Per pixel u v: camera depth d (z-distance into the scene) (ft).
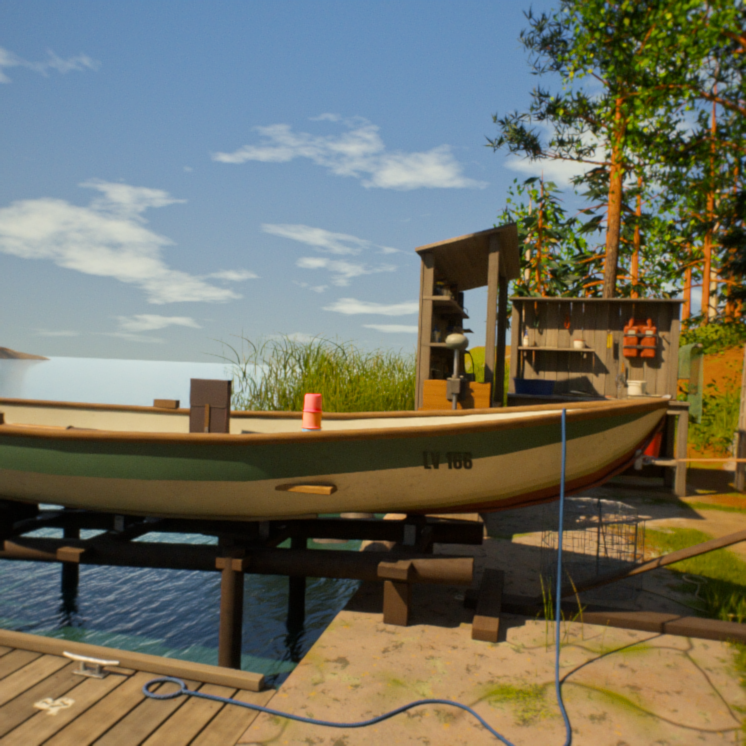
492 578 9.716
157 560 9.054
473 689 6.604
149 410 12.780
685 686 6.854
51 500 9.054
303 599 11.029
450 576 8.002
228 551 8.430
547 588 9.835
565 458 8.138
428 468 7.726
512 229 12.671
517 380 19.534
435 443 7.576
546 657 7.424
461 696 6.452
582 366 20.446
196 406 11.747
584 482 8.560
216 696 6.190
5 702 6.021
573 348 20.085
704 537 13.465
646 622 8.292
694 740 5.829
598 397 18.936
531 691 6.608
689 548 8.395
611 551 12.084
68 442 8.078
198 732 5.667
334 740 5.603
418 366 13.072
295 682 6.601
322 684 6.582
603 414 7.801
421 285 13.055
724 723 6.141
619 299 19.613
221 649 8.467
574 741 5.736
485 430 7.467
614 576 8.476
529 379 19.282
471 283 18.357
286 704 6.166
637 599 9.505
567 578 10.361
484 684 6.720
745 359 19.959
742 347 33.398
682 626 8.186
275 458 7.600
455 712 6.144
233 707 6.077
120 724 5.722
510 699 6.428
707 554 12.145
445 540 9.988
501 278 17.107
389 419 11.360
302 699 6.270
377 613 8.553
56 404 13.067
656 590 9.946
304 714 6.001
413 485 7.930
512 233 13.022
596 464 8.368
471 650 7.530
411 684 6.657
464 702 6.337
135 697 6.185
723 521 15.095
